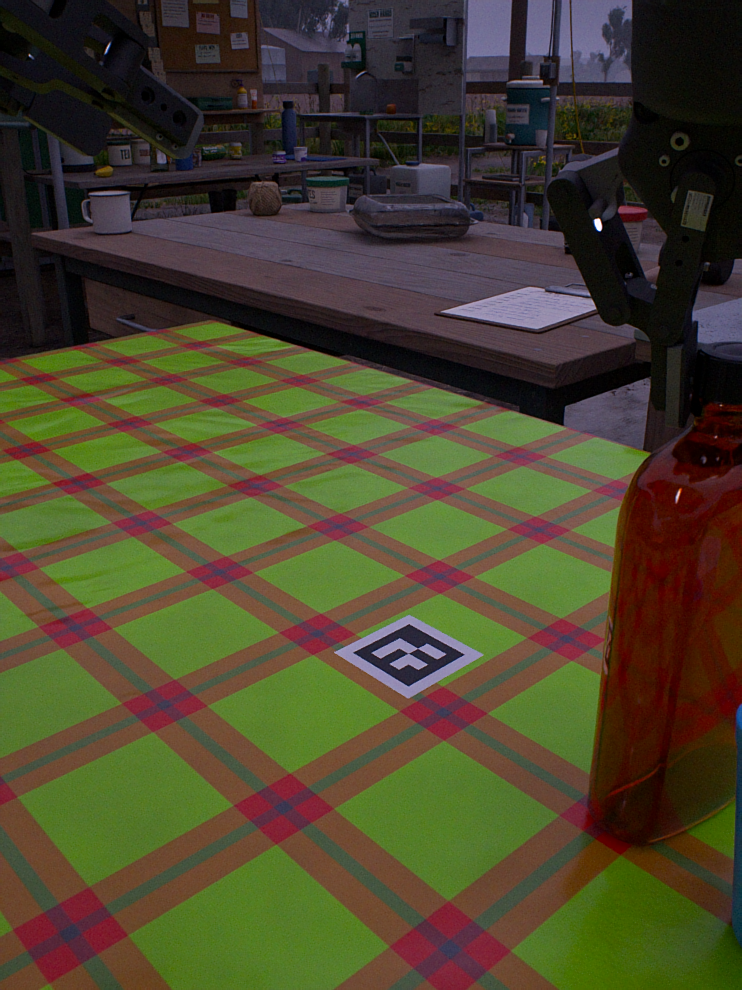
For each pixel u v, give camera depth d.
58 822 0.424
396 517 0.720
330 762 0.461
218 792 0.442
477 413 0.945
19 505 0.746
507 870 0.396
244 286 1.432
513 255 1.668
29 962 0.355
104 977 0.349
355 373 1.077
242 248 1.759
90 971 0.351
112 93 0.333
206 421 0.928
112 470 0.812
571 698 0.507
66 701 0.508
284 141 4.938
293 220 2.115
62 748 0.471
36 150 5.715
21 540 0.688
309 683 0.522
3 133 3.871
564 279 1.463
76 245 1.827
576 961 0.354
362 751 0.468
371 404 0.973
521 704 0.503
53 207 4.279
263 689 0.517
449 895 0.384
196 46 6.563
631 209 1.677
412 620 0.582
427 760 0.462
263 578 0.633
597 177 0.325
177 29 6.442
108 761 0.462
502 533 0.694
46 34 0.306
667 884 0.388
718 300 1.319
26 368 1.108
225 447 0.861
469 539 0.685
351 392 1.011
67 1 0.308
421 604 0.600
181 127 0.372
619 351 1.099
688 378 0.358
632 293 0.345
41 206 5.838
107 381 1.056
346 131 6.934
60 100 0.416
